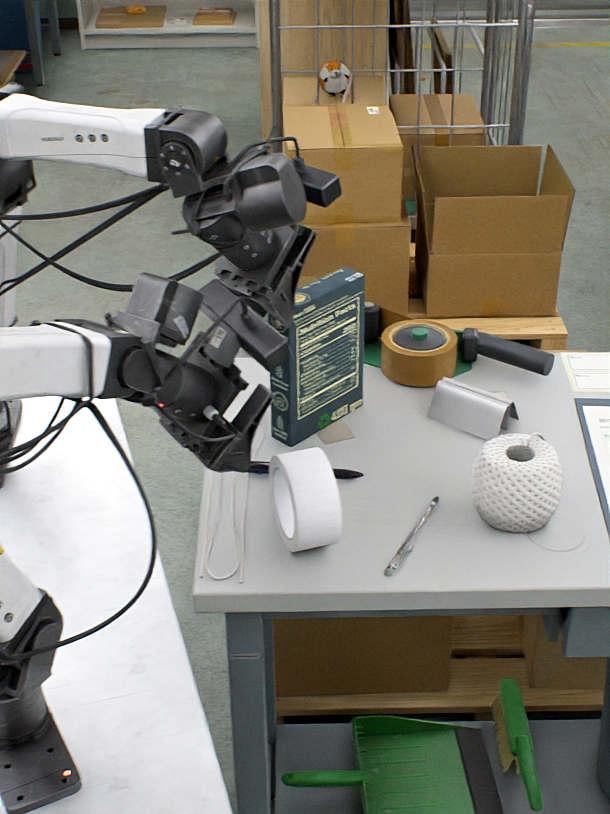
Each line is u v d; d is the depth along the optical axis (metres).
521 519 1.311
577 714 2.239
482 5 6.280
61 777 1.070
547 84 5.498
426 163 3.462
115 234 4.116
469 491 1.406
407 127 3.599
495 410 1.491
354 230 3.171
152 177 1.219
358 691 2.139
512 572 1.281
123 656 1.213
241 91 5.451
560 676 2.131
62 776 1.071
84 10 6.038
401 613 1.335
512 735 1.909
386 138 3.131
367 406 1.566
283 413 1.468
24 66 5.584
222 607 1.267
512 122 3.588
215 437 1.221
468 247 3.210
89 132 1.226
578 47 6.006
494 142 4.091
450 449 1.480
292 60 4.217
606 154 4.727
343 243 3.188
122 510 1.420
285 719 2.235
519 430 1.515
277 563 1.298
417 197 3.464
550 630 1.372
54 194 4.427
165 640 1.232
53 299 3.704
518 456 1.345
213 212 1.222
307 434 1.500
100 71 5.733
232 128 5.026
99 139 1.226
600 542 1.323
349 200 3.150
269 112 4.316
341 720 2.232
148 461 2.955
